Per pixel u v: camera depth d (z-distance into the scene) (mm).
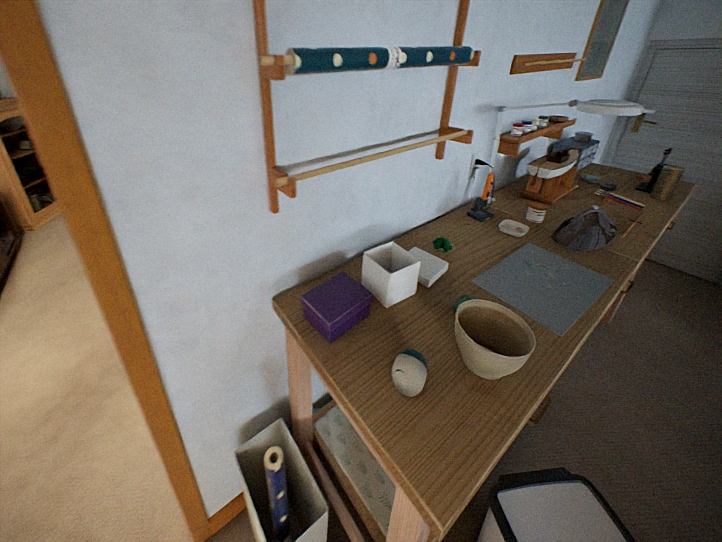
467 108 1227
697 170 2283
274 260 905
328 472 1340
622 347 1866
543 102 1628
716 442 1408
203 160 684
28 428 1530
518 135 1415
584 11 1546
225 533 1176
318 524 845
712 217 2276
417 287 958
